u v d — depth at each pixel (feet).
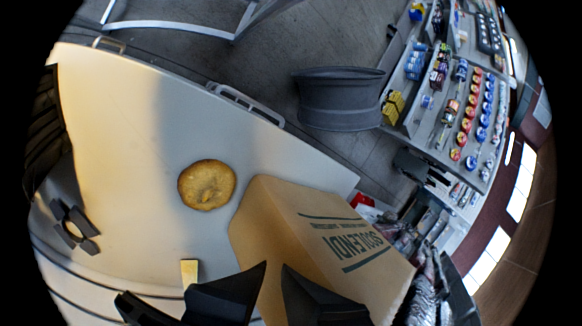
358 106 2.502
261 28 2.481
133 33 1.241
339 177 1.245
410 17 3.143
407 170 7.384
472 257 8.811
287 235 0.562
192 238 0.856
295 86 3.564
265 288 0.583
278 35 2.713
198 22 1.861
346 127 2.669
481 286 6.099
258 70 2.984
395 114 3.658
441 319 1.243
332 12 2.775
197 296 0.165
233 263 1.178
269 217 0.654
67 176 0.257
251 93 3.191
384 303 0.382
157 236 0.719
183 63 2.191
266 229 0.655
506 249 4.917
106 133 0.368
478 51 1.577
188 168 0.636
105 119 0.342
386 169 8.255
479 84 1.854
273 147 0.829
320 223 0.719
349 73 3.398
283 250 0.552
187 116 0.551
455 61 2.470
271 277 0.580
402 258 0.786
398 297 0.433
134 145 0.473
